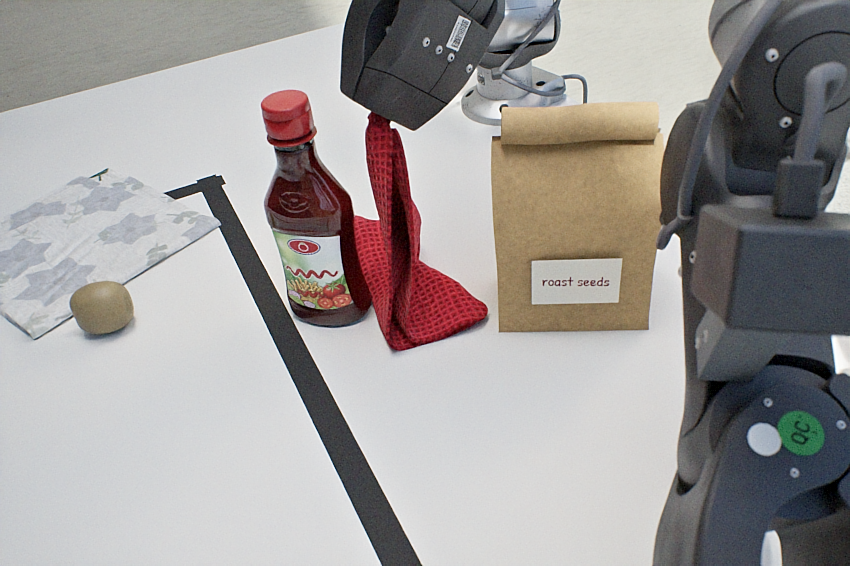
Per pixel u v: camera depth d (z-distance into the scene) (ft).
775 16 1.056
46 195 2.838
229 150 2.984
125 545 1.661
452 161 2.762
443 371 1.969
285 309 2.217
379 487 1.713
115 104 3.409
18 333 2.249
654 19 6.314
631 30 6.279
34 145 3.175
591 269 1.872
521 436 1.785
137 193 2.774
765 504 0.977
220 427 1.895
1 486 1.818
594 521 1.597
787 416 1.018
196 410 1.946
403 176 1.871
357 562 1.577
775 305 0.744
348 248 1.992
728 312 0.753
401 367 1.994
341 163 2.826
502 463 1.732
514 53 2.790
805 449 1.000
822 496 1.018
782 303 0.743
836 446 1.001
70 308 2.134
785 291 0.740
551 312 1.989
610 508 1.617
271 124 1.776
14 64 4.539
